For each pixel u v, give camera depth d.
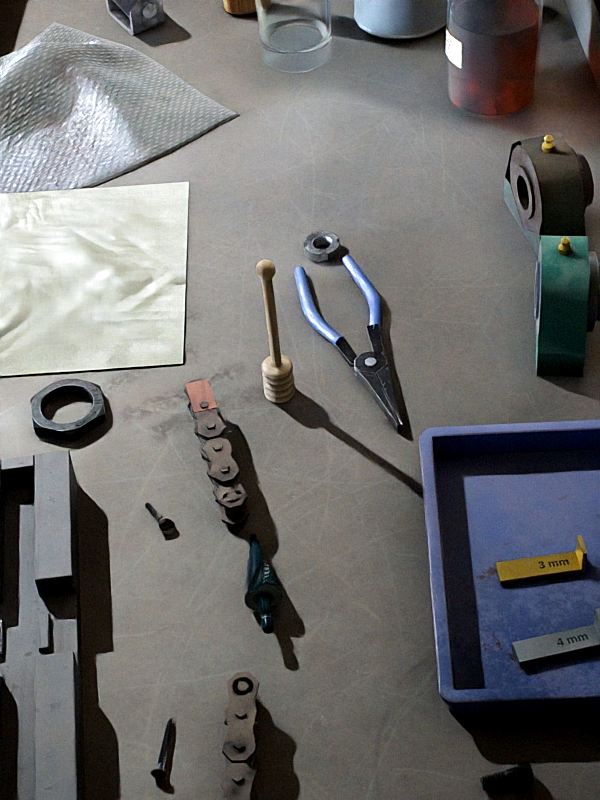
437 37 1.292
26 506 0.926
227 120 1.223
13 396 1.014
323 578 0.891
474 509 0.918
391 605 0.874
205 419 0.954
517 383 0.995
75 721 0.797
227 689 0.841
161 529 0.920
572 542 0.895
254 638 0.864
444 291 1.063
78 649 0.850
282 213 1.135
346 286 1.073
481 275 1.073
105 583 0.898
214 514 0.931
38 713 0.801
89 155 1.199
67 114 1.224
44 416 0.987
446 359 1.015
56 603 0.872
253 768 0.797
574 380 0.994
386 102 1.229
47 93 1.228
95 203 1.155
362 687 0.836
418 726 0.817
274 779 0.799
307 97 1.240
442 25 1.296
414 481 0.940
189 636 0.867
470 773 0.795
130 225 1.133
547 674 0.832
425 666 0.844
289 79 1.260
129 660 0.858
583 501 0.917
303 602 0.880
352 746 0.811
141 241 1.119
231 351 1.033
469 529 0.907
